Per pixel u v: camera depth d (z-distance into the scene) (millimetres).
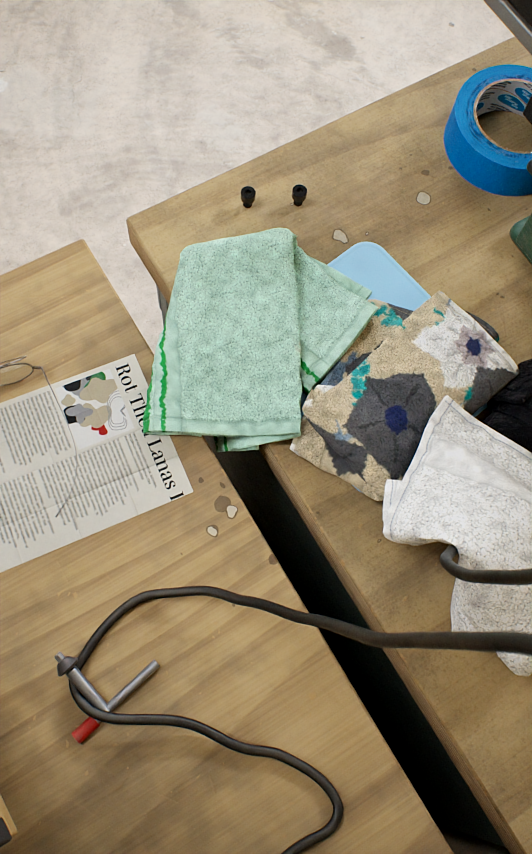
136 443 653
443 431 624
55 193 1673
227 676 595
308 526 669
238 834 559
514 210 753
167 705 586
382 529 640
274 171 754
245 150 1737
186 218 731
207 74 1803
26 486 636
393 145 772
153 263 715
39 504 632
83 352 679
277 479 736
